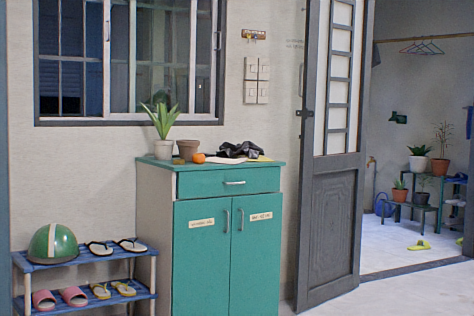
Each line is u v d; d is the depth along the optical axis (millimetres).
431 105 5685
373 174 6363
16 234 2605
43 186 2646
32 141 2597
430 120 5702
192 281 2639
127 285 2808
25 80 2551
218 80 3112
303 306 3295
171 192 2562
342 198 3525
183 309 2630
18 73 2532
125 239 2659
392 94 6094
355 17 3452
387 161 6187
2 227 744
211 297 2706
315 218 3324
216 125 3122
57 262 2397
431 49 5659
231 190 2699
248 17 3143
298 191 3209
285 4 3267
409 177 5947
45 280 2700
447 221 5266
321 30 3205
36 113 2602
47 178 2652
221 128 3130
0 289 752
